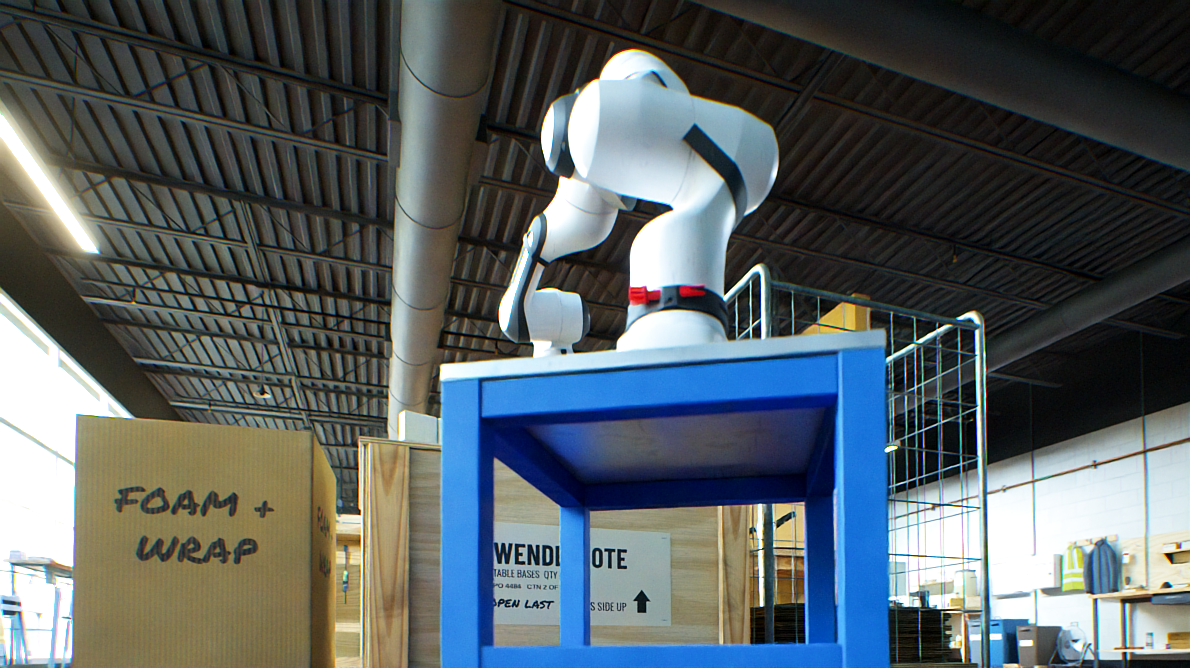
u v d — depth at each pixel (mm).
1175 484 8297
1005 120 5308
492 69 4776
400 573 1279
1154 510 8521
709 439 828
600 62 4769
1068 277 7470
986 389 10704
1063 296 7867
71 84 4377
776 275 7211
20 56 4696
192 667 1184
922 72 3666
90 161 5641
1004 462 10573
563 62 4722
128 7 4346
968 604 10648
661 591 1488
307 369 9760
